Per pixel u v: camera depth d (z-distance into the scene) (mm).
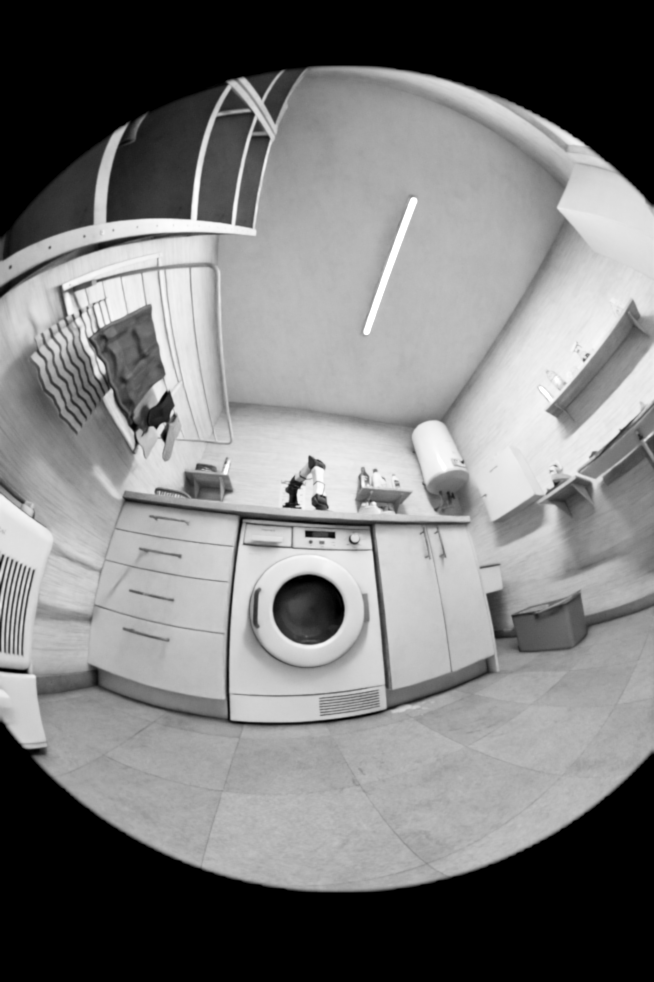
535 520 1327
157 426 681
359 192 778
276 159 516
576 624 652
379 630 798
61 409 319
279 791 186
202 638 608
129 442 781
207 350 1474
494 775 146
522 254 964
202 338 1328
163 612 610
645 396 520
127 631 493
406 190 739
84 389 394
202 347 1372
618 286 445
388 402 2419
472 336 1711
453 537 1128
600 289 589
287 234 1020
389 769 264
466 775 179
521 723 286
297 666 642
